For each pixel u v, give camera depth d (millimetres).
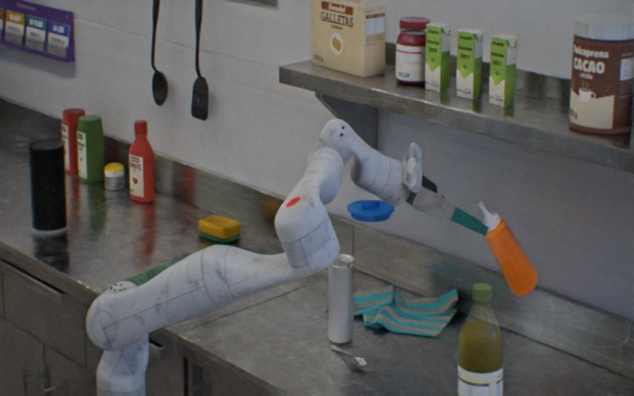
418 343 2645
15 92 4280
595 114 2262
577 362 2562
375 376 2489
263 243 3240
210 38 3407
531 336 2669
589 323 2547
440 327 2721
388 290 2831
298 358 2567
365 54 2713
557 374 2506
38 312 3203
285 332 2693
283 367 2525
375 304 2790
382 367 2530
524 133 2333
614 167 2193
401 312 2784
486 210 2511
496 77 2470
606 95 2249
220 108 3420
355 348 2617
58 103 4073
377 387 2442
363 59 2714
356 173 2356
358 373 2502
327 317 2775
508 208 2699
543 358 2579
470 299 2787
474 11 2689
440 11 2763
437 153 2833
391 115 2926
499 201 2715
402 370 2517
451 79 2715
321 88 2741
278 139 3252
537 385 2458
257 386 2490
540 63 2577
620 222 2486
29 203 3545
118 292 2198
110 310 2164
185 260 2130
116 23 3746
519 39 2608
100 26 3815
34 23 4081
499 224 2511
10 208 3499
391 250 2955
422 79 2646
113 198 3597
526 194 2656
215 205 3459
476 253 2788
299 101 3167
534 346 2636
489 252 2759
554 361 2565
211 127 3464
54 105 4095
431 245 2890
